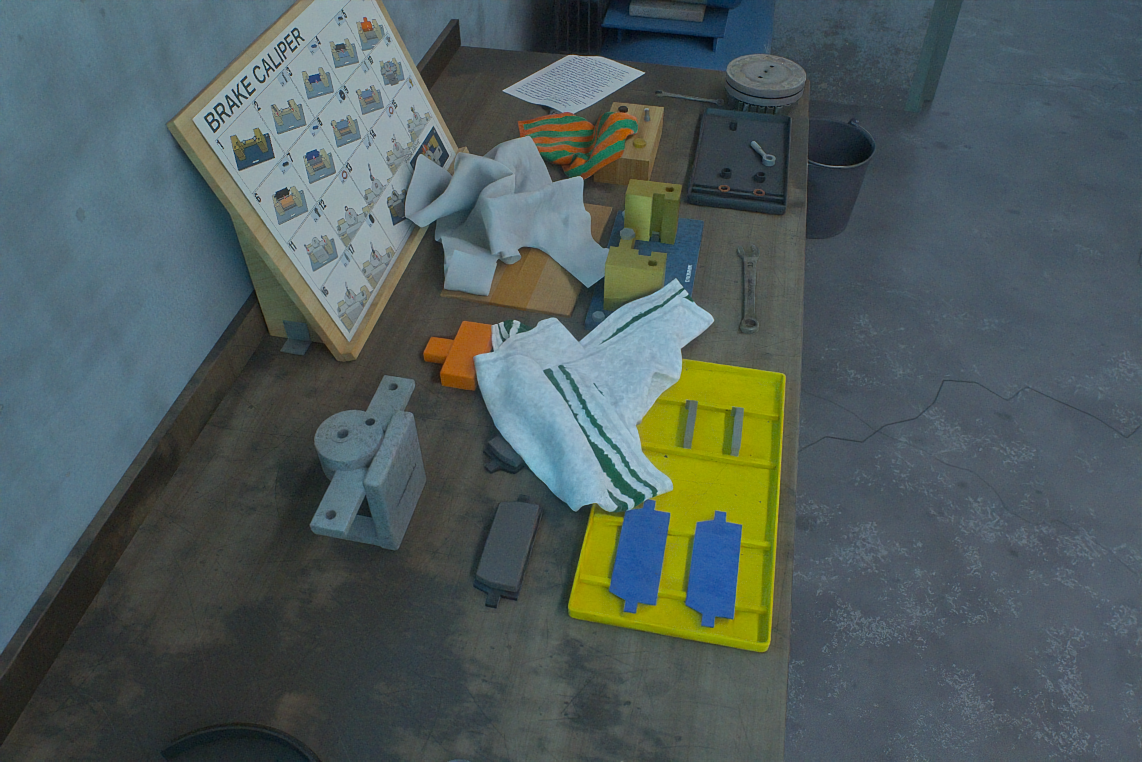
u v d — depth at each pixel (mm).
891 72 3155
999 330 2390
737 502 872
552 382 945
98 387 782
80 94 703
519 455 897
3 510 686
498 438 913
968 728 1611
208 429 941
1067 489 2005
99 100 726
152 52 783
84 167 721
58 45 670
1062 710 1633
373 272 1079
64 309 724
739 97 1399
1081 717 1622
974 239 2684
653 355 986
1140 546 1893
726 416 953
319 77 1026
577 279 1114
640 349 995
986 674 1687
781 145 1348
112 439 812
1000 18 3864
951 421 2154
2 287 653
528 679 744
